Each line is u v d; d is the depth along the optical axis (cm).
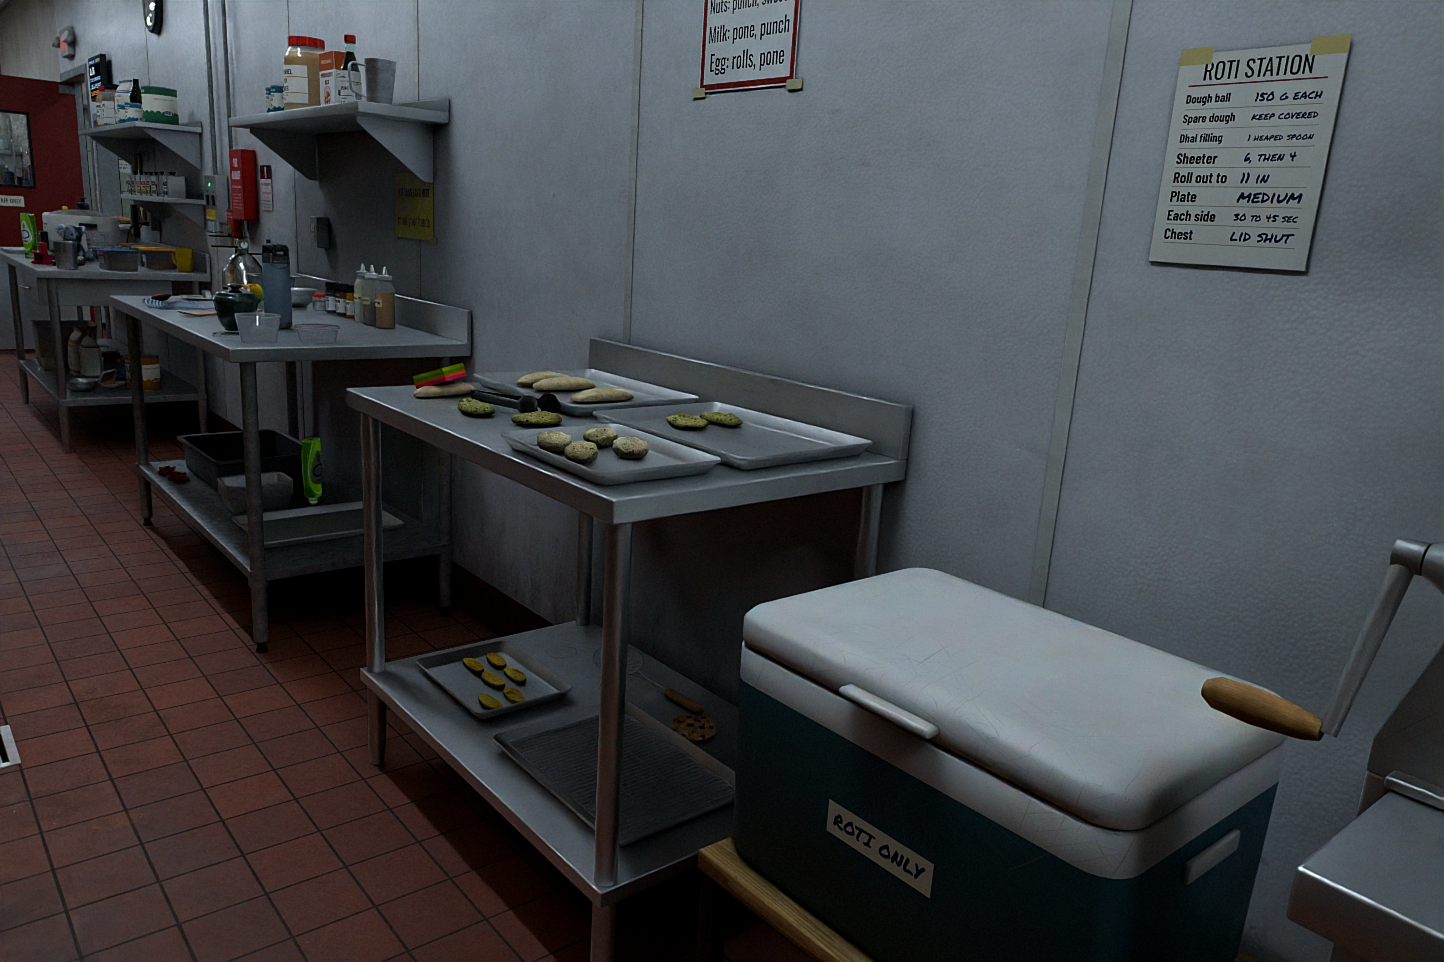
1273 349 138.3
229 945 183.1
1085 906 104.8
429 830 220.7
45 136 794.9
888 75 183.0
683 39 225.0
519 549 308.9
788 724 136.7
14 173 972.6
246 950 182.2
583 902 200.6
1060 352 162.7
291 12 405.8
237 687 279.9
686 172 229.2
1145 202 149.6
